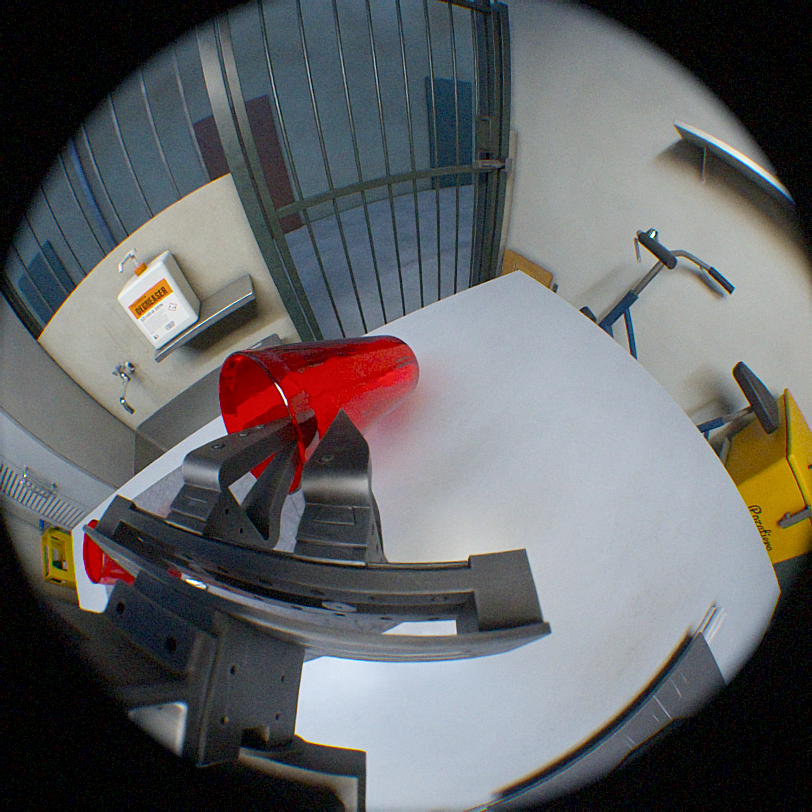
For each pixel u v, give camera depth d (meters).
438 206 0.937
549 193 0.913
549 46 0.292
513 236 1.274
